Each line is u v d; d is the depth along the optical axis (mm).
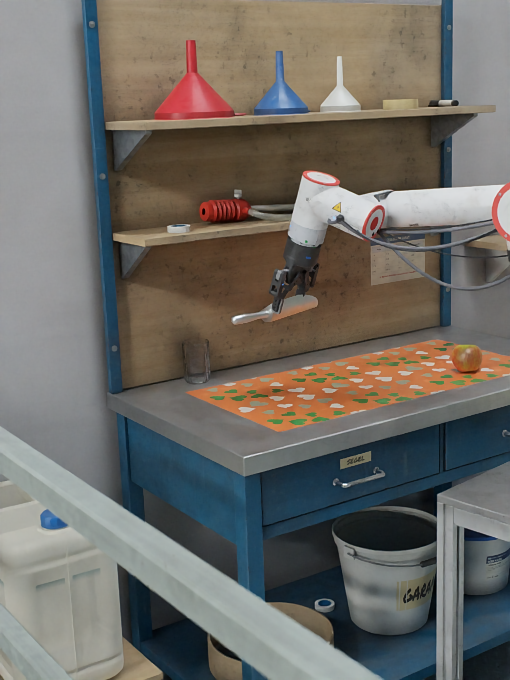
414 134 2862
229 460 2036
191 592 969
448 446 2343
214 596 944
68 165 2348
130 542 1072
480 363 2513
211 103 2283
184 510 2282
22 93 2260
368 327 2887
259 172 2598
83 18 2267
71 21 2295
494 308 3207
